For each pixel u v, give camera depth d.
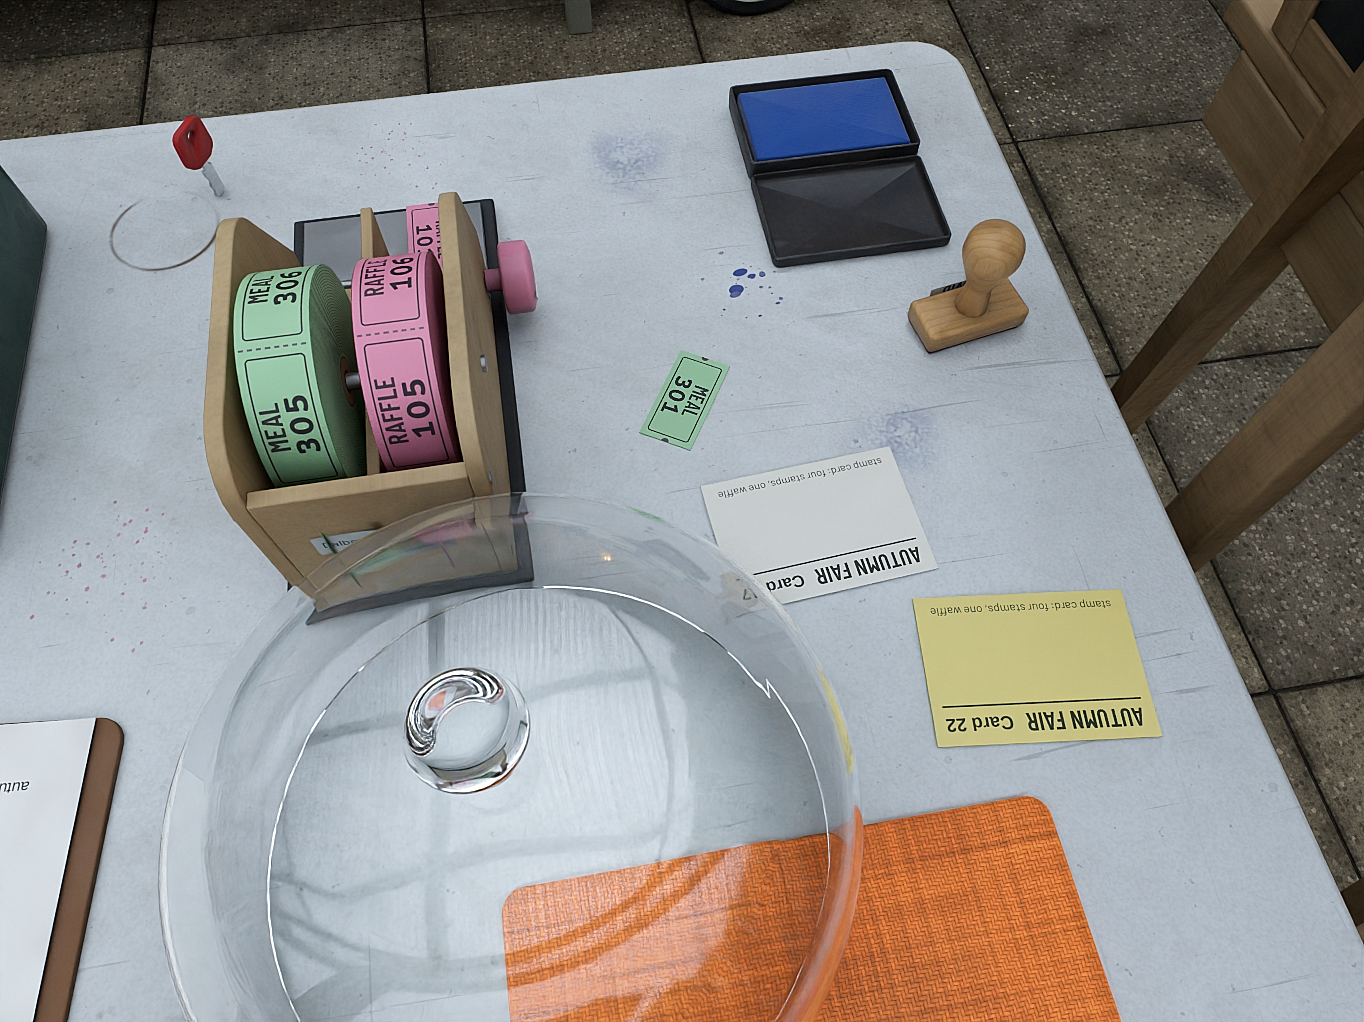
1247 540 1.325
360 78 1.745
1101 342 1.481
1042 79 1.757
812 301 0.569
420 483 0.396
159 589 0.481
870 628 0.474
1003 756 0.445
